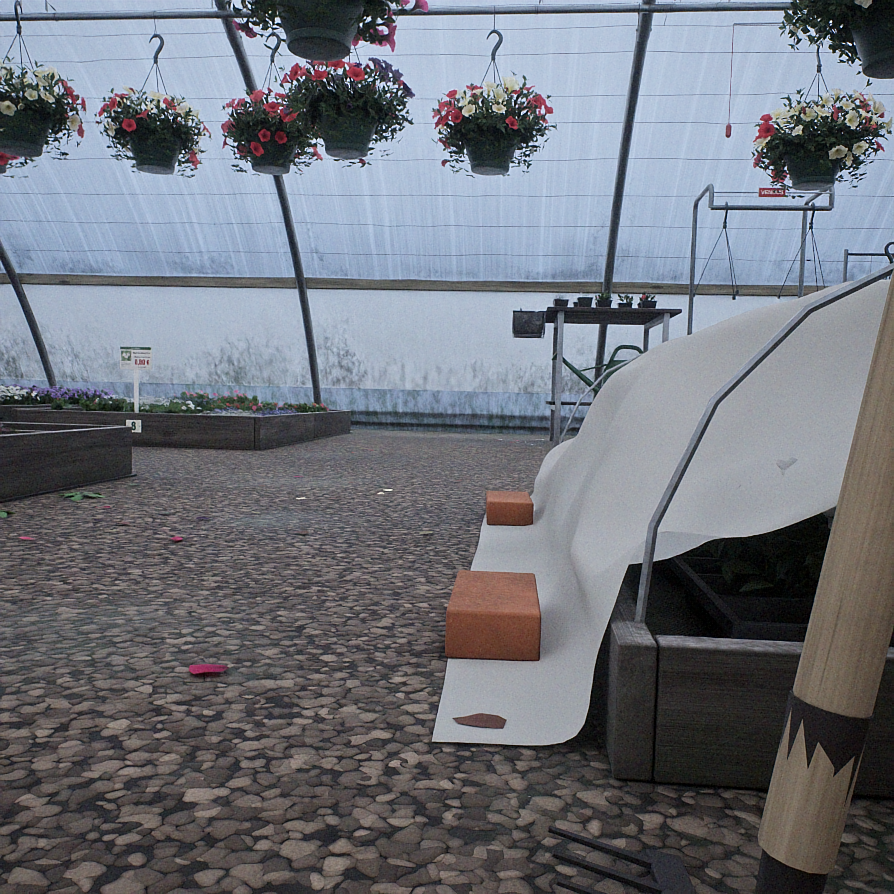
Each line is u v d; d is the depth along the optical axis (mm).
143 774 588
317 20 2252
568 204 5074
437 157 4873
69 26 4271
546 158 4825
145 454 3400
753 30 4044
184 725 675
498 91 3729
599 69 4312
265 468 2929
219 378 6223
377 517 1840
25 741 637
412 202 5149
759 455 812
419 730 678
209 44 4334
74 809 537
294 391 6223
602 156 4795
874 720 575
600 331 5655
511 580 994
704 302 5514
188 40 4317
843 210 4944
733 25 3814
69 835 506
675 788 588
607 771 612
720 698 584
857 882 478
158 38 4063
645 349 5215
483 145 3848
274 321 5912
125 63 4473
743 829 534
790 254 5203
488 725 681
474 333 5816
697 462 925
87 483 2286
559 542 1190
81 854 485
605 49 4203
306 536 1573
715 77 4304
